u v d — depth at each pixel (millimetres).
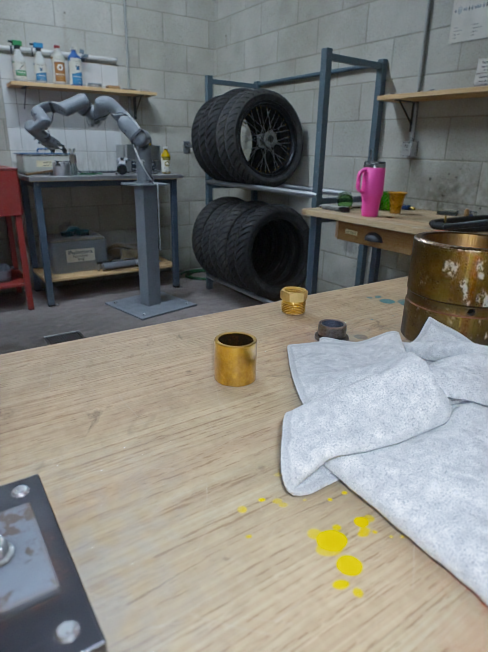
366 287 602
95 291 3511
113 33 3297
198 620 169
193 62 3684
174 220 3462
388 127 2522
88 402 315
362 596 180
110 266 3369
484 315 383
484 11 1993
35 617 154
